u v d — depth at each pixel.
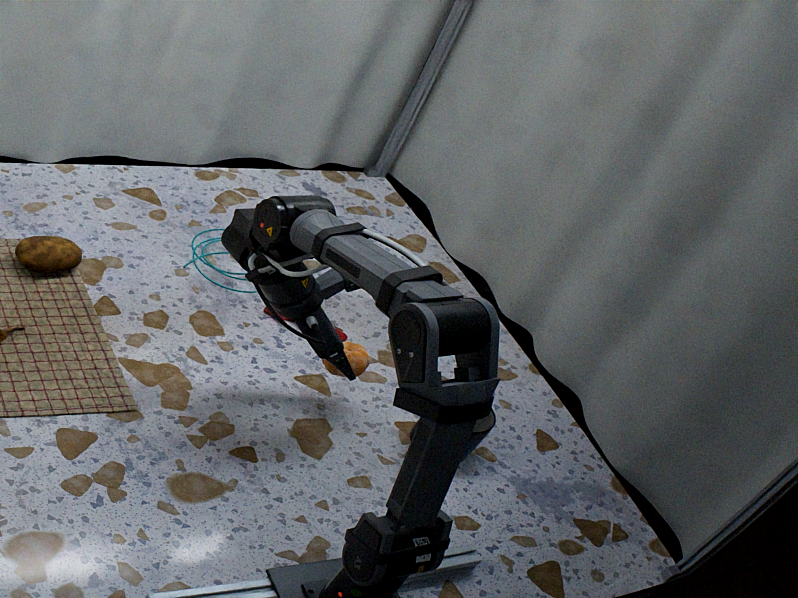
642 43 1.403
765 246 1.181
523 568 1.217
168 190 1.808
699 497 1.268
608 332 1.469
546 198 1.613
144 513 1.212
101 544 1.161
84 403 1.346
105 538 1.170
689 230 1.327
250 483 1.280
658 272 1.381
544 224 1.607
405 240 1.816
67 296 1.519
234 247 1.264
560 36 1.547
